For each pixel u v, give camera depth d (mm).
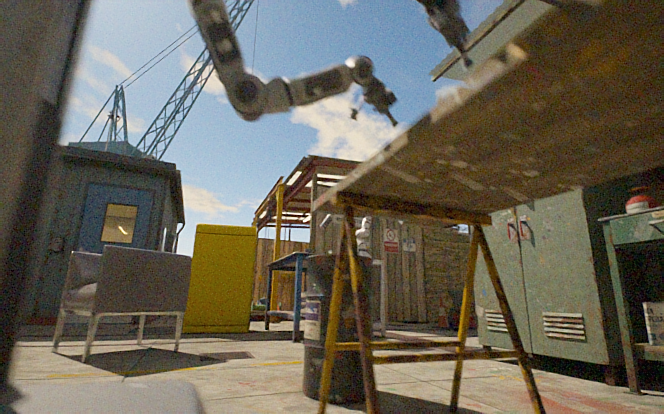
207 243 4541
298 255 3720
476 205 1266
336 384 1493
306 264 4855
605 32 461
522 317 2492
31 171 442
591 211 2189
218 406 1407
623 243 1883
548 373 2294
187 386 558
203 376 1940
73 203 5502
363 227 4550
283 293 13093
